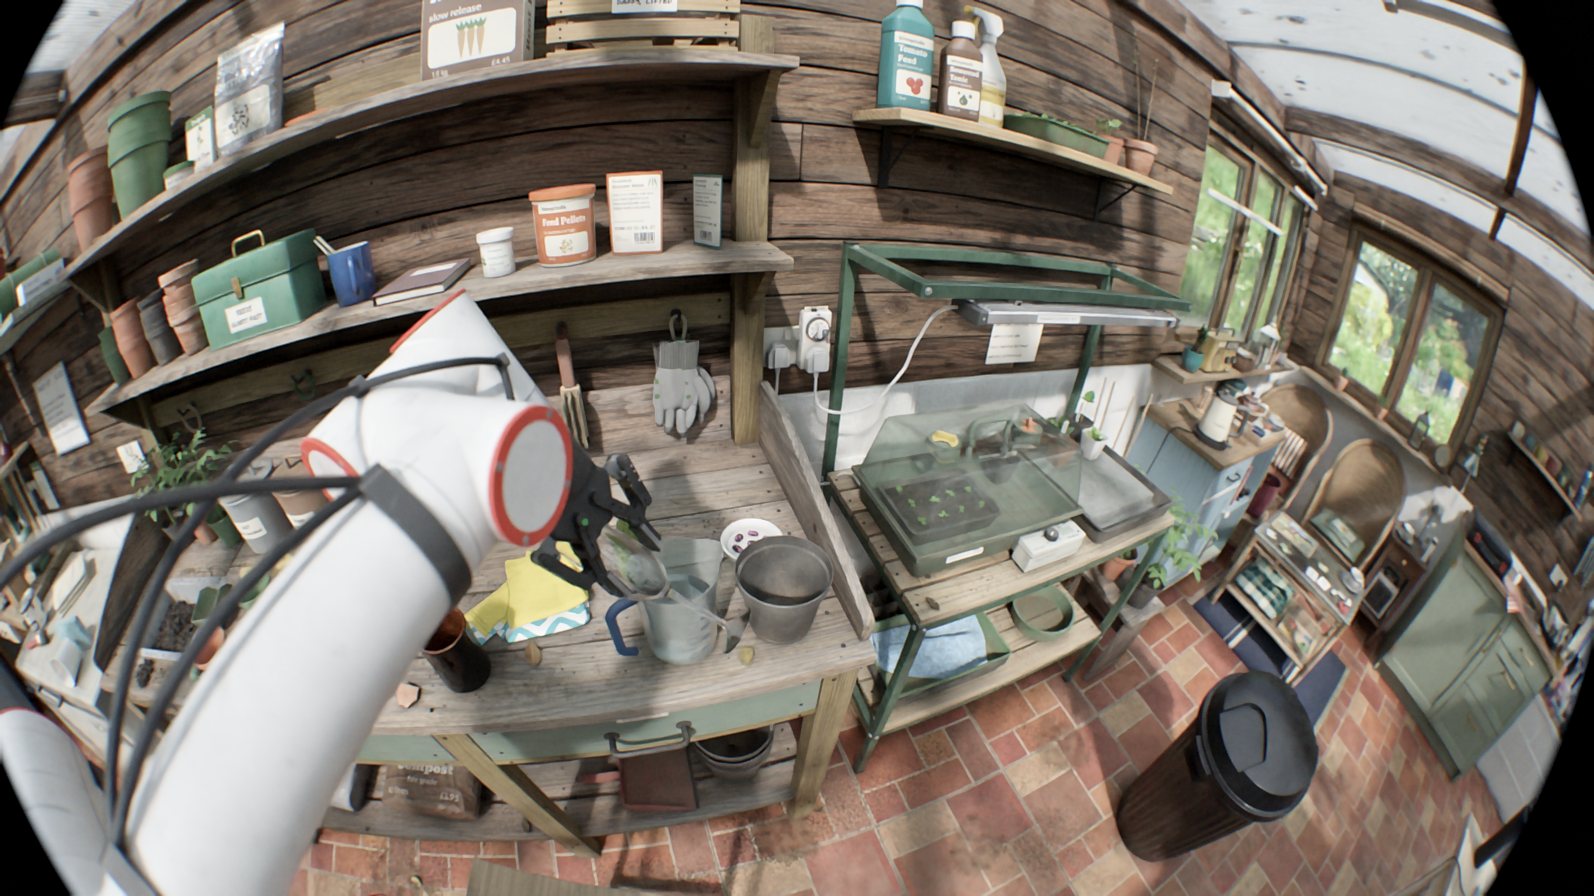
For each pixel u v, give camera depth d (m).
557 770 1.052
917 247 1.004
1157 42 0.855
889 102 0.752
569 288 0.878
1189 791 0.760
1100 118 0.966
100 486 0.507
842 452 1.291
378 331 0.778
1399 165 0.721
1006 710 1.439
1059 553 0.959
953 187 0.985
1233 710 0.759
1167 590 1.839
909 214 0.996
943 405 1.312
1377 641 1.244
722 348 1.043
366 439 0.235
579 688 0.593
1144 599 1.308
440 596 0.192
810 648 0.676
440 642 0.567
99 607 0.374
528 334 0.862
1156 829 0.839
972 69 0.710
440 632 0.565
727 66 0.603
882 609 1.422
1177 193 1.161
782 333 1.053
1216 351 1.421
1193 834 0.721
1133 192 1.116
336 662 0.131
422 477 0.201
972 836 1.078
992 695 1.494
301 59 0.431
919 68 0.720
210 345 0.485
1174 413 1.601
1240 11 0.621
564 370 0.892
